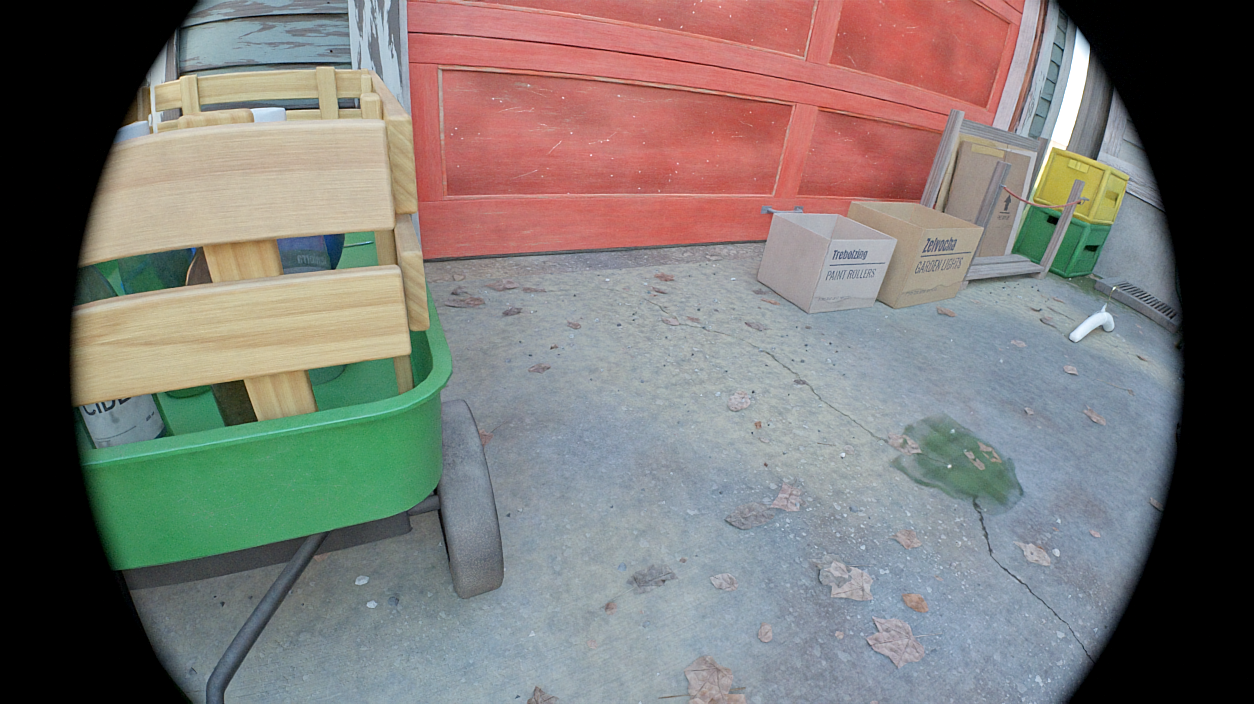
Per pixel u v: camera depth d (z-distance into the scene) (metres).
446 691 0.419
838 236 1.431
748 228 1.695
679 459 0.729
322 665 0.418
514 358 0.918
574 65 1.168
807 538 0.624
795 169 1.654
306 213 0.203
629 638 0.487
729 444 0.772
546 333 1.015
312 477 0.268
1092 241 1.972
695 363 0.977
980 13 1.672
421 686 0.419
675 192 1.502
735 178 1.576
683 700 0.438
